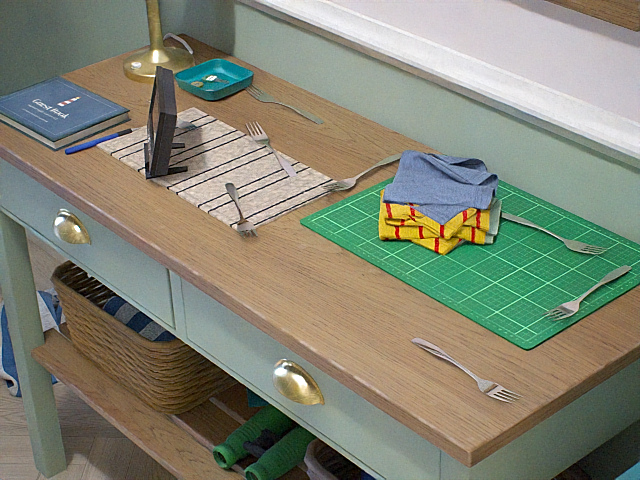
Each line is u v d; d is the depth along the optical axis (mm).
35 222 2358
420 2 2122
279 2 2365
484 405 1651
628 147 1870
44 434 2736
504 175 2121
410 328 1794
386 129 2285
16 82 3354
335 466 2148
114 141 2278
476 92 2063
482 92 2052
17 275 2547
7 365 3076
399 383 1694
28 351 2631
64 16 3036
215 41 2606
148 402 2471
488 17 2020
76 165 2219
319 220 2033
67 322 2581
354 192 2107
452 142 2186
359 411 1778
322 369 1763
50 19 3093
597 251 1911
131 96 2435
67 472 2803
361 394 1713
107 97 2435
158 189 2140
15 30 3252
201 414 2445
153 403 2454
